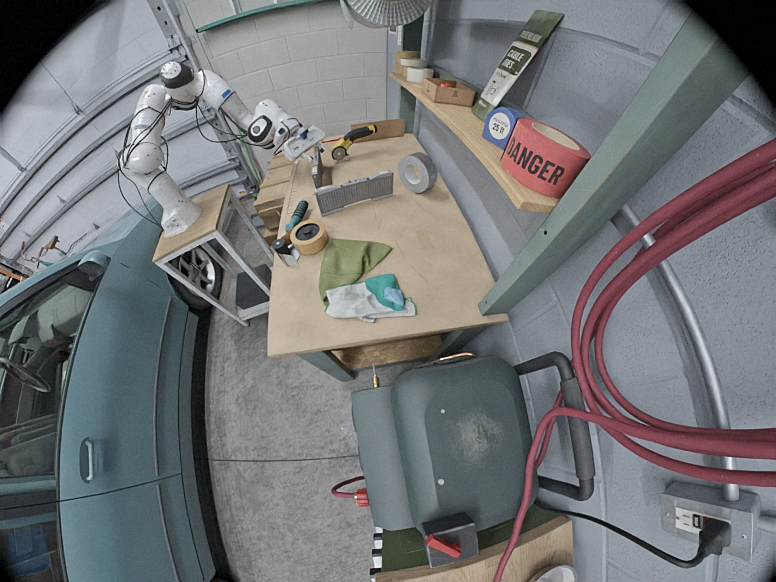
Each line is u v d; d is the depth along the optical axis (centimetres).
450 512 28.2
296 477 112.9
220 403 124.8
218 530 94.9
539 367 33.7
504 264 56.1
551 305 41.3
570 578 23.6
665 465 11.7
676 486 12.7
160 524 54.4
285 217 65.3
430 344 120.7
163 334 87.8
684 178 9.7
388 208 66.4
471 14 22.5
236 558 89.1
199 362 133.2
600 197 16.7
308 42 74.3
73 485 26.7
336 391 131.0
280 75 92.7
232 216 183.4
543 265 32.2
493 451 31.4
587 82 14.2
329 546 98.7
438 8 29.6
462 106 36.8
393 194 69.2
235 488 106.9
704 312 11.6
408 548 39.0
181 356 103.4
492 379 35.3
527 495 27.3
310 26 63.8
